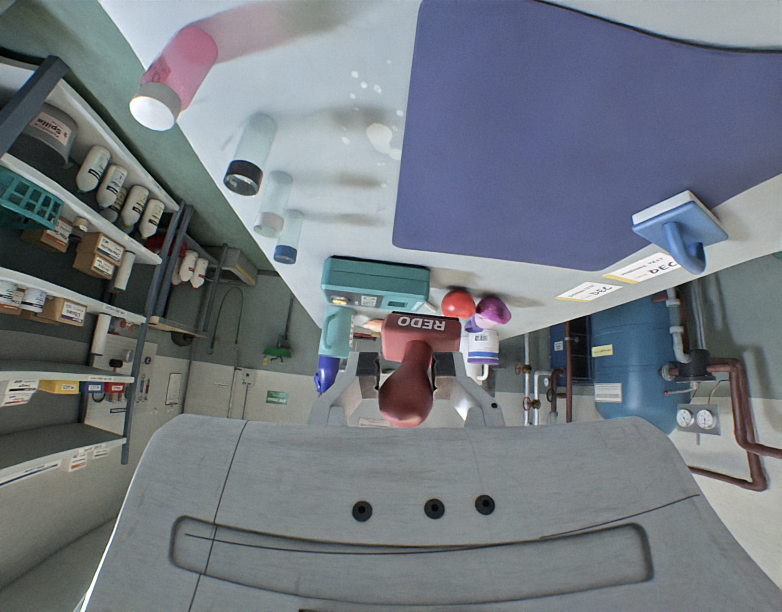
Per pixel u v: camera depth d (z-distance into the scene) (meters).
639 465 0.081
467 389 0.123
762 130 0.139
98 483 1.570
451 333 0.155
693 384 1.342
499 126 0.192
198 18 0.121
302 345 3.114
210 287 3.155
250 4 0.118
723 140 0.150
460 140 0.210
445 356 0.140
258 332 3.096
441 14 0.122
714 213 0.229
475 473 0.087
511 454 0.091
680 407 1.443
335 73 0.166
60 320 1.045
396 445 0.096
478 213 0.304
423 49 0.143
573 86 0.149
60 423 1.306
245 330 3.086
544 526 0.072
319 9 0.124
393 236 0.374
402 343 0.165
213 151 0.239
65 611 1.020
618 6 0.101
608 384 1.861
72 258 1.367
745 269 1.468
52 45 0.771
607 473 0.081
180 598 0.056
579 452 0.088
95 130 1.044
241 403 2.899
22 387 0.876
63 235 1.120
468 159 0.229
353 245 0.418
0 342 0.997
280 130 0.216
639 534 0.066
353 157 0.244
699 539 0.058
